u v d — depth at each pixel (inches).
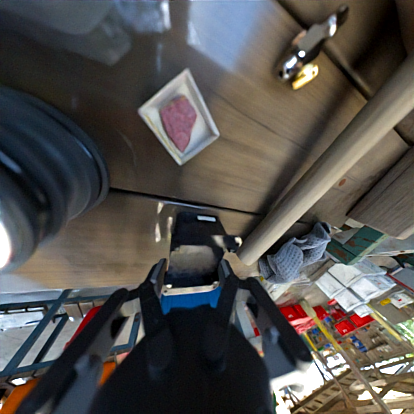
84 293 47.63
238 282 4.34
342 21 3.22
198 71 3.43
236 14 3.07
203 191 5.39
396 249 14.29
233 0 2.95
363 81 4.67
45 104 2.95
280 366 2.51
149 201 5.02
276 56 3.67
